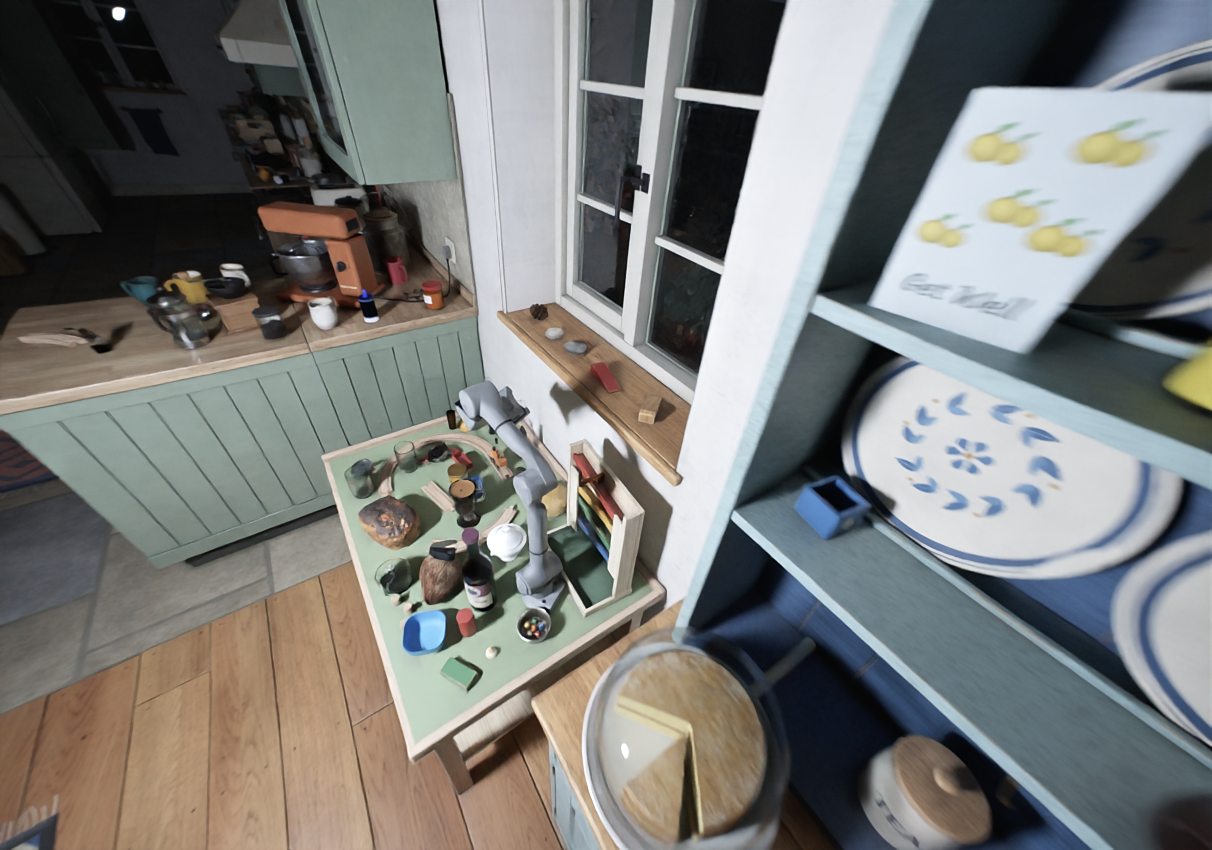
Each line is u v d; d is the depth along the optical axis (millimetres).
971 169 305
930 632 470
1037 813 594
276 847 1233
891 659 454
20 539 1898
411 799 1312
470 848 1243
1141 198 266
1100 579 459
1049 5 349
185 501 1610
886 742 718
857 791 668
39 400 1241
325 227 1576
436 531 1374
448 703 1016
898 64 294
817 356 470
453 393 2004
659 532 1187
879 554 542
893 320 360
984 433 482
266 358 1476
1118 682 448
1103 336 358
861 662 744
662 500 1122
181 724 1430
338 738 1414
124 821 1267
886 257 433
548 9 1158
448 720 991
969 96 358
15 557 1837
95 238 4432
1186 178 336
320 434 1753
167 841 1239
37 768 1347
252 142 4073
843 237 370
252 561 1861
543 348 1415
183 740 1400
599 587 1255
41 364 1337
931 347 333
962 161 306
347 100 1253
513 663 1091
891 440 558
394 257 1927
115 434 1389
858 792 661
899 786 580
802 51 533
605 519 1125
